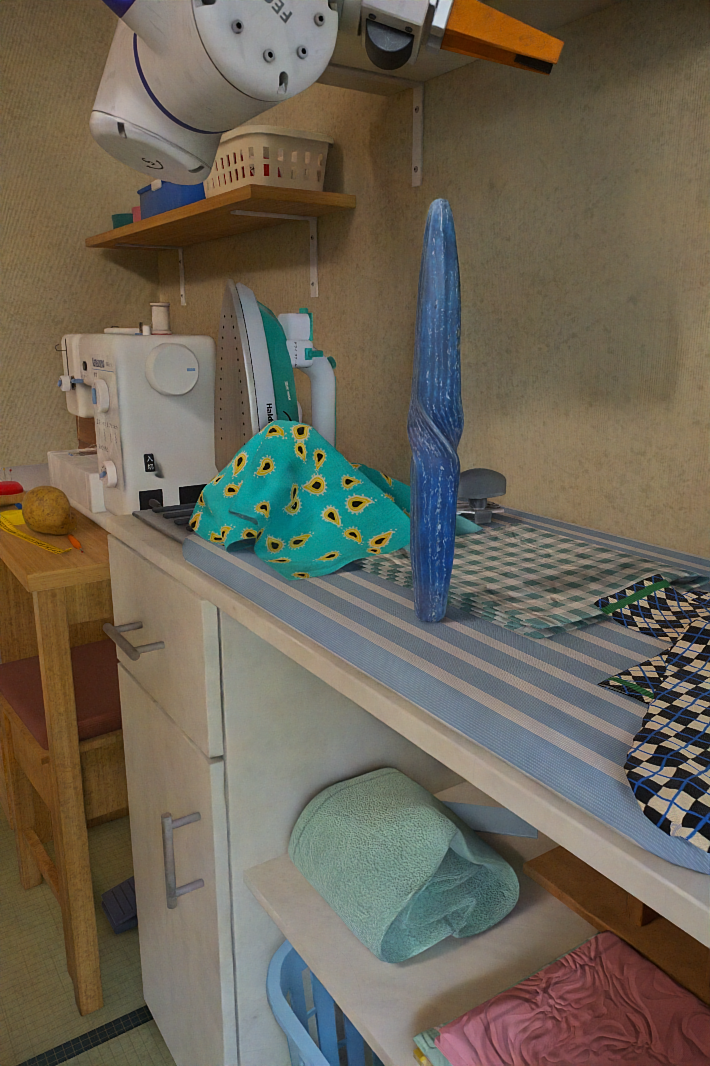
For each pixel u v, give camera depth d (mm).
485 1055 593
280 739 834
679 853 340
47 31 1613
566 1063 591
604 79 780
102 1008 1207
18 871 1511
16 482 1409
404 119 1038
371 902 707
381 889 712
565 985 659
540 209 869
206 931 876
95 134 630
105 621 1568
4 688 1297
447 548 538
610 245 800
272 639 632
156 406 1126
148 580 879
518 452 947
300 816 823
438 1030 613
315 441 723
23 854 1442
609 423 830
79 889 1144
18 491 1399
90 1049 1138
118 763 1230
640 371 790
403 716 489
